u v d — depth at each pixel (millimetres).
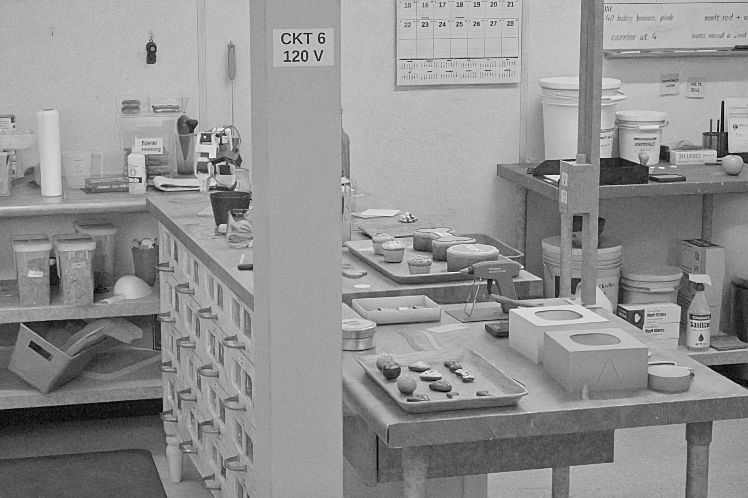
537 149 5912
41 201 4906
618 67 5934
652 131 5792
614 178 5337
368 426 2813
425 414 2692
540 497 4857
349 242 4031
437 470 2869
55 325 5248
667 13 5931
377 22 5663
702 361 5607
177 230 4396
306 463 1320
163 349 4897
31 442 5395
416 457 2719
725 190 5444
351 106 5696
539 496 4866
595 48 3393
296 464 1318
